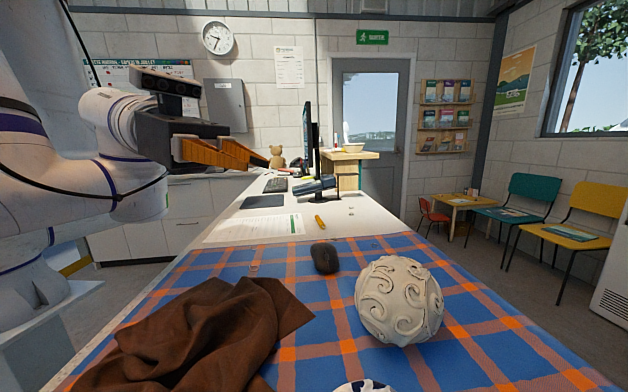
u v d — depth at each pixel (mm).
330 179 980
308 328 336
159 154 302
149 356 266
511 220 1959
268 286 429
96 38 2098
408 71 2503
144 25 2114
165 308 384
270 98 2410
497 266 2068
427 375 264
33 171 311
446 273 452
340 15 2277
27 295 470
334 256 482
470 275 442
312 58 2356
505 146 2433
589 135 1784
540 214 2121
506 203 2332
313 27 2282
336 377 265
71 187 338
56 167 336
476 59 2555
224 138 329
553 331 1374
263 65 2319
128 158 399
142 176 422
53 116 479
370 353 289
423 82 2539
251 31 2227
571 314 1498
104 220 581
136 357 265
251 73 2325
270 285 431
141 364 259
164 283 456
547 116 2072
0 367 465
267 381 263
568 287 1759
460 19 2419
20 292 460
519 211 2178
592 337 1326
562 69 1950
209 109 2286
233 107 2308
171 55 2202
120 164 398
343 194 1145
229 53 2250
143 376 245
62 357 552
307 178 1618
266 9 2234
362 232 675
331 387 255
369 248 574
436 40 2452
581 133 1833
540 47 2033
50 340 529
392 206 2927
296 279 455
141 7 2072
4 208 284
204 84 2222
